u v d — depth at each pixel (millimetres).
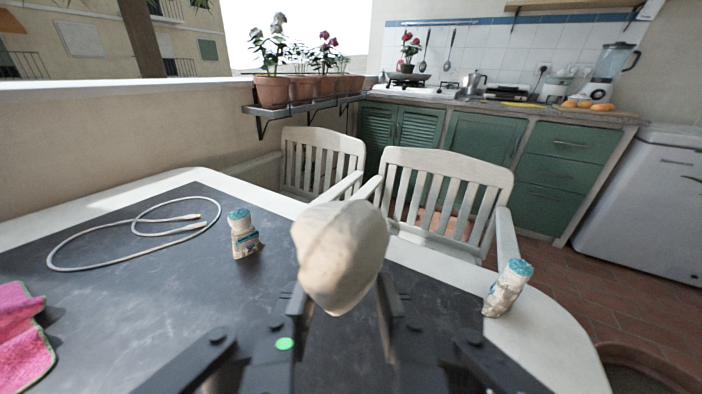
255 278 409
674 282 1413
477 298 394
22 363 276
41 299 325
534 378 66
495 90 1818
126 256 440
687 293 1344
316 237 76
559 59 1671
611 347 756
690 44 1390
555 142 1380
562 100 1627
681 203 1239
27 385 262
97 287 380
